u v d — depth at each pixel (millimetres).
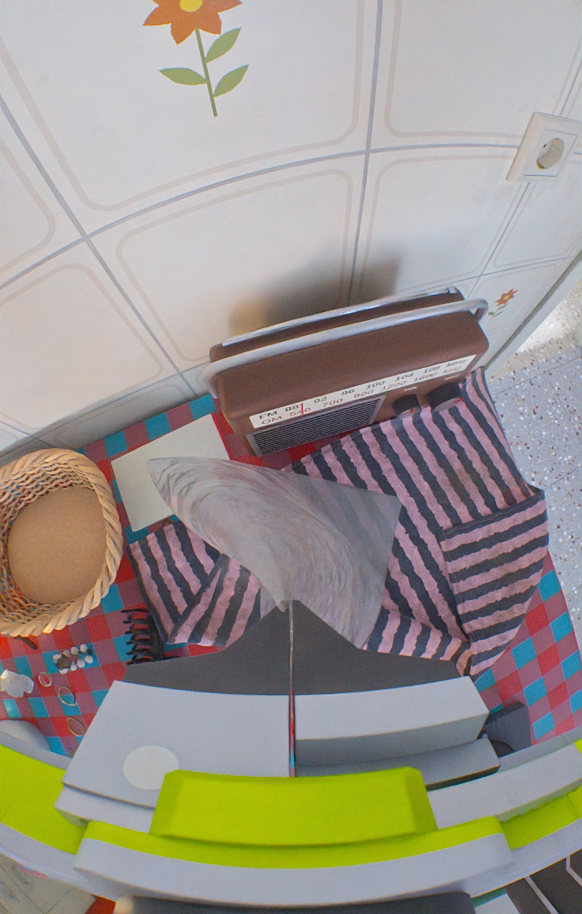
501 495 357
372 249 296
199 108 134
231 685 65
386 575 343
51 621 283
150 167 159
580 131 168
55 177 136
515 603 310
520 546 334
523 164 211
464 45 111
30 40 59
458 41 109
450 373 302
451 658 308
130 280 234
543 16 72
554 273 441
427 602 332
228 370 275
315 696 59
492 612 315
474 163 216
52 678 326
